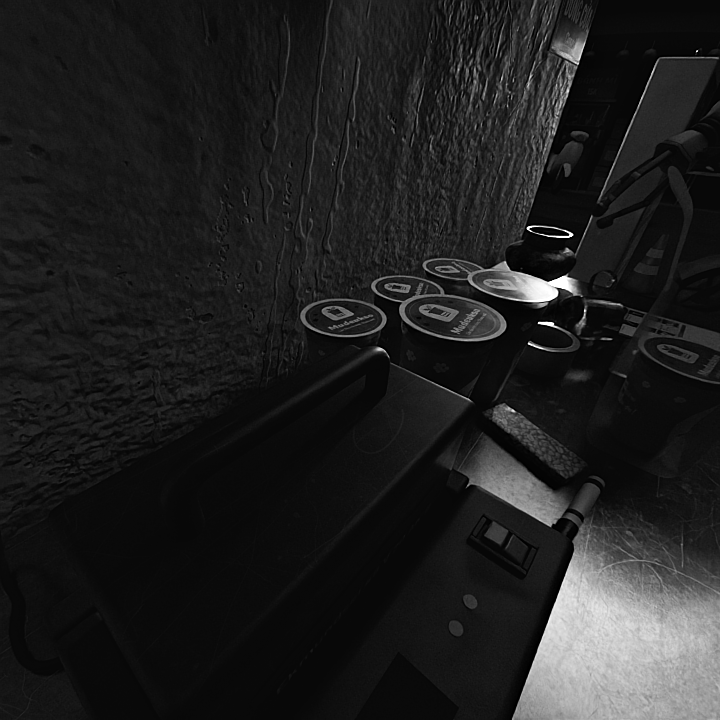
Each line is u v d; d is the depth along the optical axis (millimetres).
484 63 572
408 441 187
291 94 352
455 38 496
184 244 337
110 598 121
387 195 531
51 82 227
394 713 169
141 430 387
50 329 285
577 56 766
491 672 184
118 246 296
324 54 360
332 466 171
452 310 357
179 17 262
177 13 260
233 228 368
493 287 411
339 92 393
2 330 262
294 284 468
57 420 318
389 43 415
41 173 242
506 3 548
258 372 487
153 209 304
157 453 173
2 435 290
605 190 1018
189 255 346
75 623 195
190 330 381
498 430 439
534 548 237
